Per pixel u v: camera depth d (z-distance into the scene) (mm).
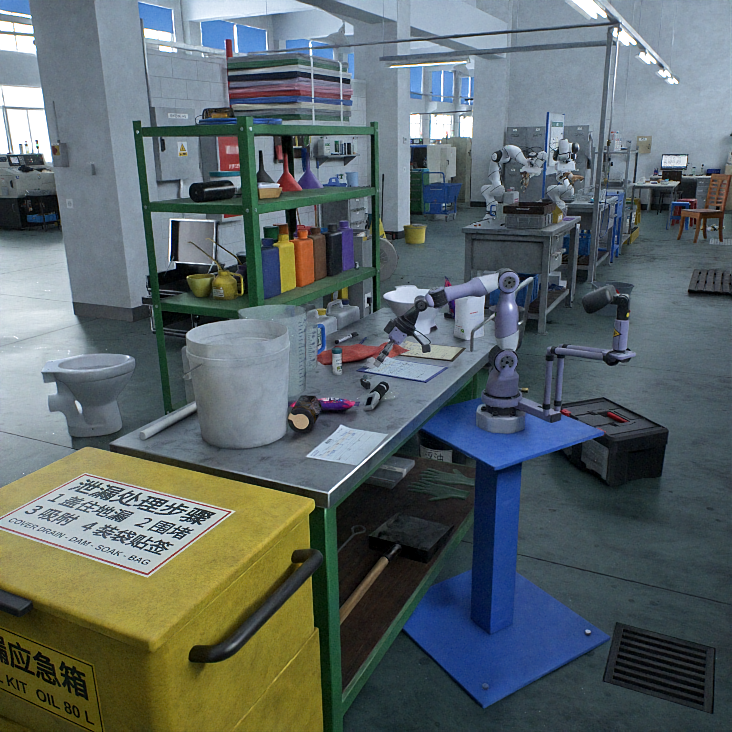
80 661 1112
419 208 15278
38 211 13977
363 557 2389
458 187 14165
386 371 2215
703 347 5389
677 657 2198
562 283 7089
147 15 24405
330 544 1555
